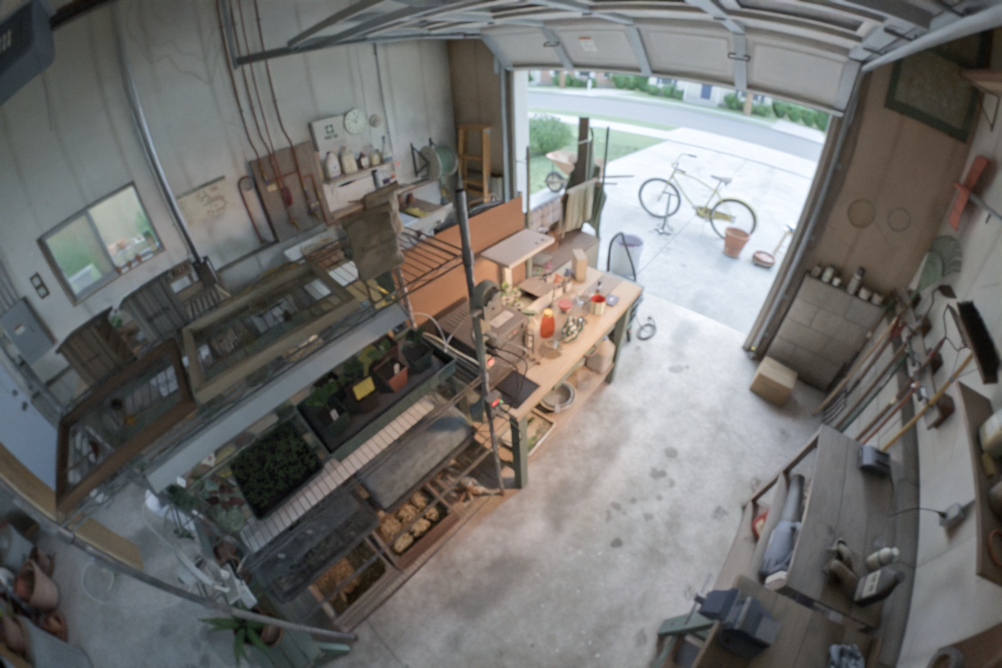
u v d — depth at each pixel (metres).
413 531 1.621
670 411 2.457
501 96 3.053
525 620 1.472
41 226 1.140
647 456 2.191
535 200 5.620
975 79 0.688
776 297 2.481
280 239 2.724
